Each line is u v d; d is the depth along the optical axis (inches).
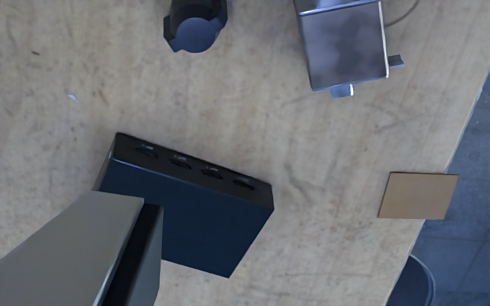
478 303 75.92
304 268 20.29
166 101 16.56
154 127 17.00
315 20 14.19
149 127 16.99
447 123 17.39
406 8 15.38
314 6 14.10
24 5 14.83
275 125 17.15
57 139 17.05
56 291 2.00
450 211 66.87
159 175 16.50
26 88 16.11
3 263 2.09
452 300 75.22
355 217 19.16
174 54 15.81
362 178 18.33
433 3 15.33
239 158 17.71
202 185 16.85
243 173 18.01
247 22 15.42
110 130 16.98
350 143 17.61
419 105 17.01
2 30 15.16
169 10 15.14
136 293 2.22
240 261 19.96
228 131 17.19
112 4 14.96
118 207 2.51
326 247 19.81
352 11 14.10
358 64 14.87
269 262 20.05
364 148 17.73
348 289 20.98
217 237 17.82
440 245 69.68
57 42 15.44
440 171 18.33
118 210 2.49
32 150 17.21
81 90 16.24
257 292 20.82
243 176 17.90
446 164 18.20
